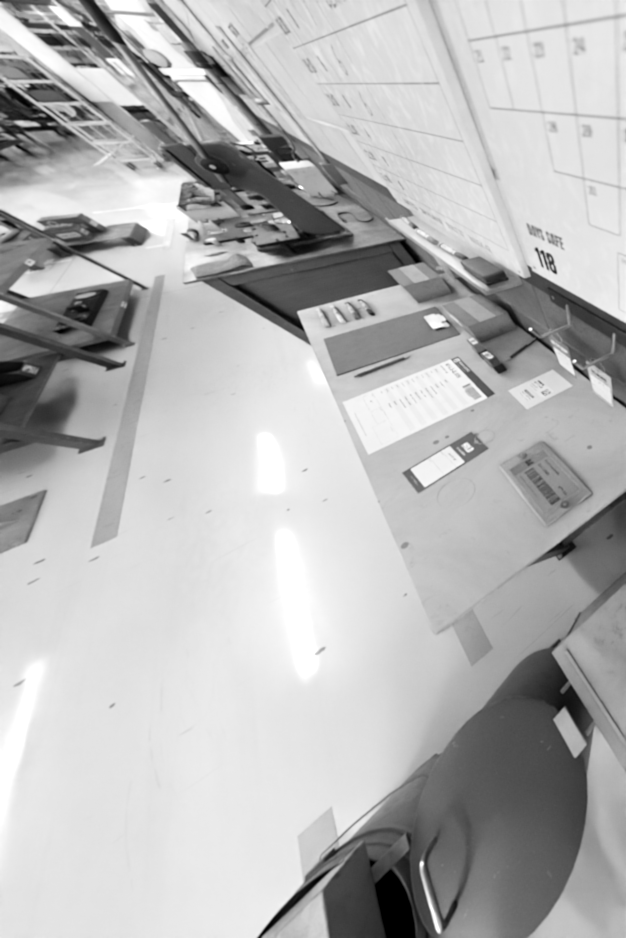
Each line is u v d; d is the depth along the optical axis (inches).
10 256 75.48
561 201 12.12
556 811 20.86
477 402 26.36
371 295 39.74
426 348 31.77
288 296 52.89
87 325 73.60
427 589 16.58
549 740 23.18
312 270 52.30
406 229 32.57
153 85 34.27
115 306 86.55
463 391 27.30
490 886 18.85
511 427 24.46
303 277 52.24
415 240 29.64
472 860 19.46
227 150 41.67
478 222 20.64
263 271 47.39
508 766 22.15
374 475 21.41
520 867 19.31
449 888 18.86
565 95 8.53
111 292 92.35
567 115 8.96
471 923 18.12
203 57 73.62
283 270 48.76
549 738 23.26
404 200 32.36
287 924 17.19
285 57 29.35
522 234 16.88
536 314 27.69
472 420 24.96
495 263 25.54
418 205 29.45
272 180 46.04
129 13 109.86
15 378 59.94
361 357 30.53
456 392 27.20
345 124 28.34
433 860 19.57
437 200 23.91
